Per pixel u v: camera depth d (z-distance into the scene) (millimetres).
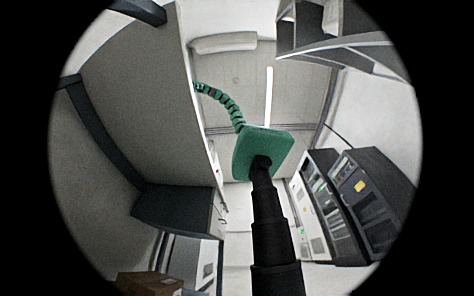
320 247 1087
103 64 179
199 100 1987
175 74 248
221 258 553
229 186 3661
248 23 789
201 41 1089
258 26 857
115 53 171
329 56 517
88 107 239
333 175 1050
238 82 1824
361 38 133
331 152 1632
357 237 539
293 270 157
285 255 197
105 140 342
